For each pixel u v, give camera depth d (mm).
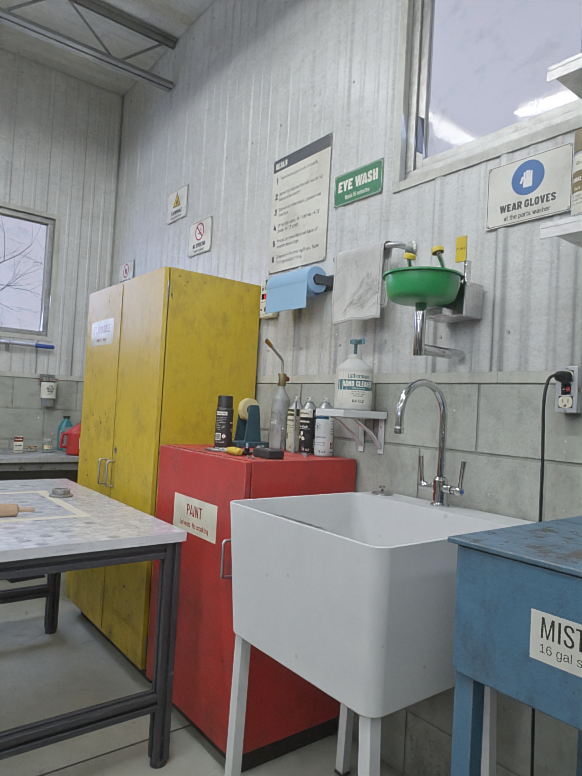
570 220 1188
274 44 2583
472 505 1618
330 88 2247
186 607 1927
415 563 1137
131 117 3950
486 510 1582
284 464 1783
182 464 2013
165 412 2234
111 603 2450
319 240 2227
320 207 2235
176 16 3212
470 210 1692
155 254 3484
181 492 2006
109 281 4043
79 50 3095
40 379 3704
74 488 2452
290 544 1287
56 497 2201
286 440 2150
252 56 2714
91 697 2104
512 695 870
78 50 3092
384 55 2019
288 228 2394
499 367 1579
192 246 3079
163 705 1737
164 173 3453
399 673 1130
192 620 1890
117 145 4067
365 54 2096
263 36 2656
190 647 1889
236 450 1848
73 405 3899
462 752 945
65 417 3768
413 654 1153
